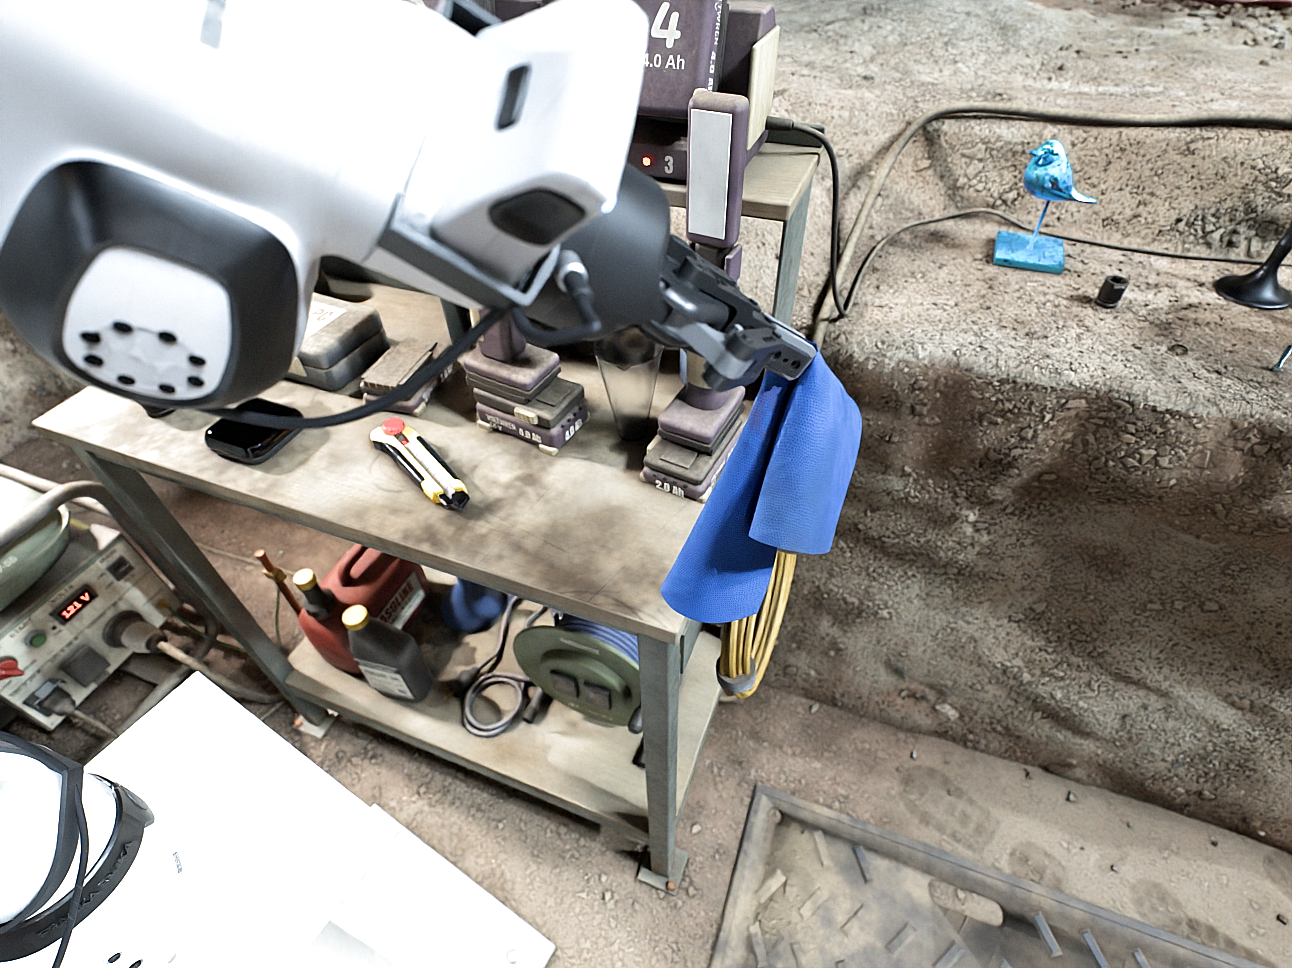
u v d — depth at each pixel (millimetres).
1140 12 1648
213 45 173
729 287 315
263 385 263
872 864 1230
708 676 1289
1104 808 1293
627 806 1125
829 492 411
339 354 846
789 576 975
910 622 1271
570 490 730
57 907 502
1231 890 1191
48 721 1200
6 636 1103
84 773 536
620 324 279
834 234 764
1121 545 1025
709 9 526
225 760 718
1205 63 1233
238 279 213
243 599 1692
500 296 232
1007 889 1196
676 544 672
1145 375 850
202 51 173
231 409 282
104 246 195
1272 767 1141
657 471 716
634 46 197
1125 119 1052
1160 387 831
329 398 857
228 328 225
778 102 1191
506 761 1183
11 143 185
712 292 303
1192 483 866
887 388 931
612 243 254
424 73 202
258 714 1471
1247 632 1043
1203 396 816
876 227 1165
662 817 996
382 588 1272
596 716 1192
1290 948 1129
